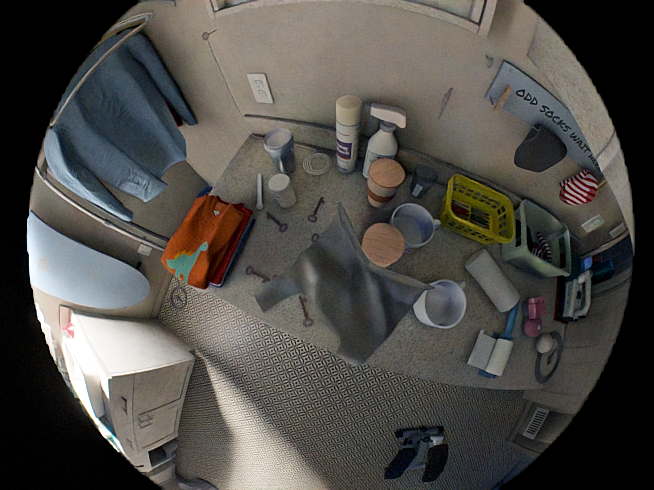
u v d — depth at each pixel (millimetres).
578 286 382
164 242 1307
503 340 401
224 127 773
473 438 899
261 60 424
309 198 614
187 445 916
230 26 319
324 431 1055
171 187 1227
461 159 510
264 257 557
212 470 825
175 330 1310
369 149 512
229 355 1257
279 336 1307
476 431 924
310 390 1172
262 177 649
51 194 304
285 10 273
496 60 223
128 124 456
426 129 477
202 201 507
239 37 355
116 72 262
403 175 472
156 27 261
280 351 1271
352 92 458
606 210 245
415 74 348
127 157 466
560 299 438
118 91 330
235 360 1245
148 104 458
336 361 1240
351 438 1026
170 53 396
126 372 543
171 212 1301
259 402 1137
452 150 498
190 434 975
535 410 738
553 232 475
